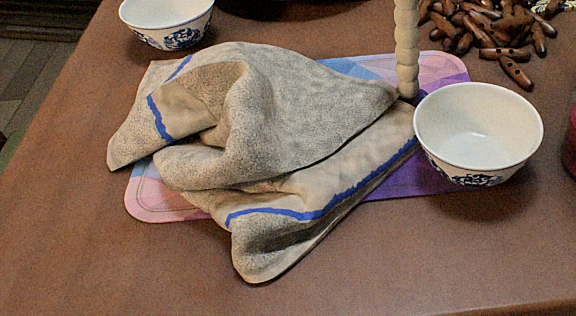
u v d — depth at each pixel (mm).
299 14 556
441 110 394
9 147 807
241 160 318
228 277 323
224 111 333
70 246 343
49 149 412
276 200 341
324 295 313
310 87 435
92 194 376
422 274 322
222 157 320
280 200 340
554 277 318
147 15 526
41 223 358
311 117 400
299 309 306
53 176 390
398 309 305
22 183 386
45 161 402
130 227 354
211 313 306
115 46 519
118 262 333
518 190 369
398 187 371
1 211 367
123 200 371
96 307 311
